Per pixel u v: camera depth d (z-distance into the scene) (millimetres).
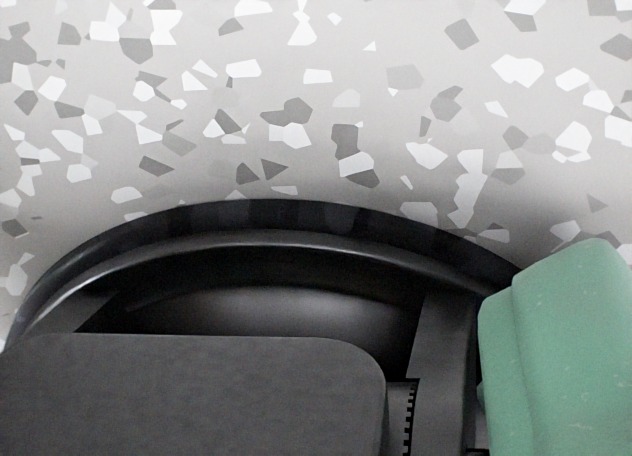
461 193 96
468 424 81
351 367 71
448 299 96
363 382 70
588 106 89
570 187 94
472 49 87
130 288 102
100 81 93
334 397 69
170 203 101
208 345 74
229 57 90
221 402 70
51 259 107
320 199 99
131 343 75
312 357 72
